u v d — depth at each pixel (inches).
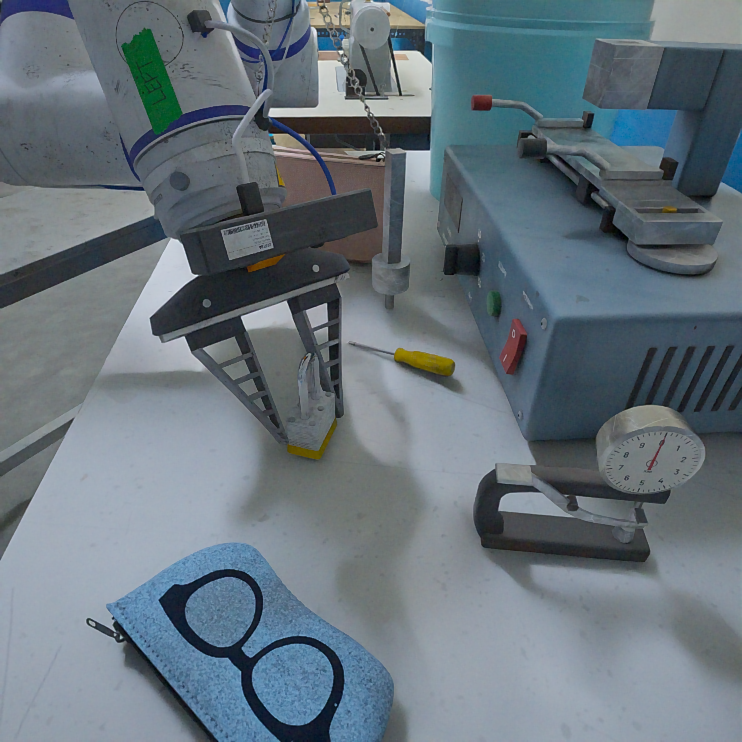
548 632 11.94
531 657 11.50
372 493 15.03
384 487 15.20
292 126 51.00
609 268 15.44
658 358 14.22
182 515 14.34
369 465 15.85
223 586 11.79
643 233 15.51
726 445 16.66
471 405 18.03
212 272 11.62
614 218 16.86
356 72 57.19
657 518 14.43
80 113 17.51
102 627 11.39
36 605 12.24
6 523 49.07
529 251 16.25
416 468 15.78
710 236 15.71
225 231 11.65
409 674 11.20
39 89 17.46
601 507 14.72
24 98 17.38
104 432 16.78
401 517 14.39
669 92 17.97
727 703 10.74
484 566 13.25
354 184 23.62
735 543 13.81
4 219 38.07
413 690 10.95
